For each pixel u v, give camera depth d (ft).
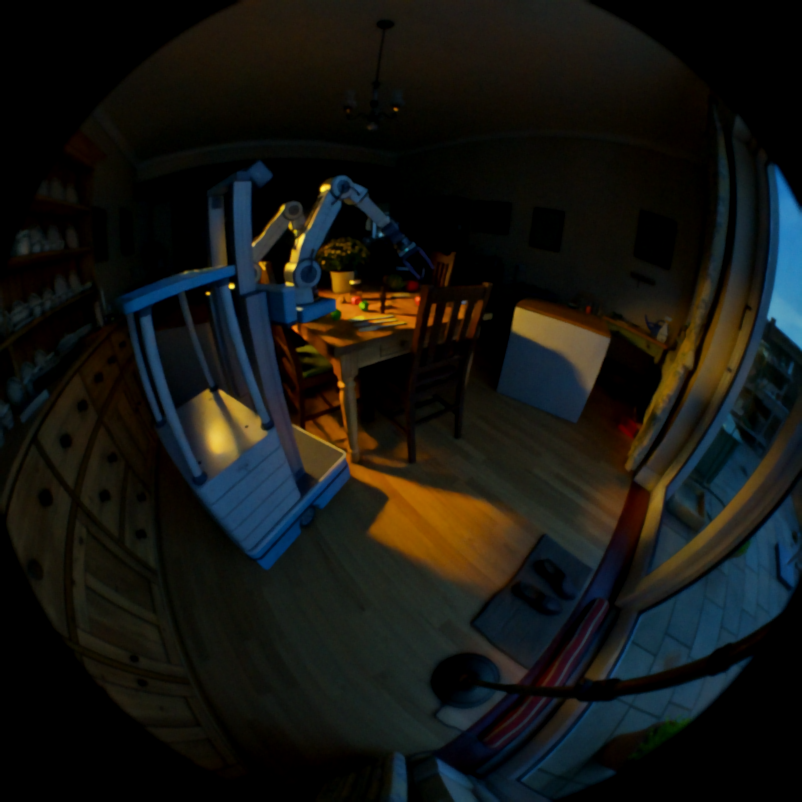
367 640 2.328
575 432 6.028
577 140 5.533
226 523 2.158
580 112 3.894
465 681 1.726
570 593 2.639
